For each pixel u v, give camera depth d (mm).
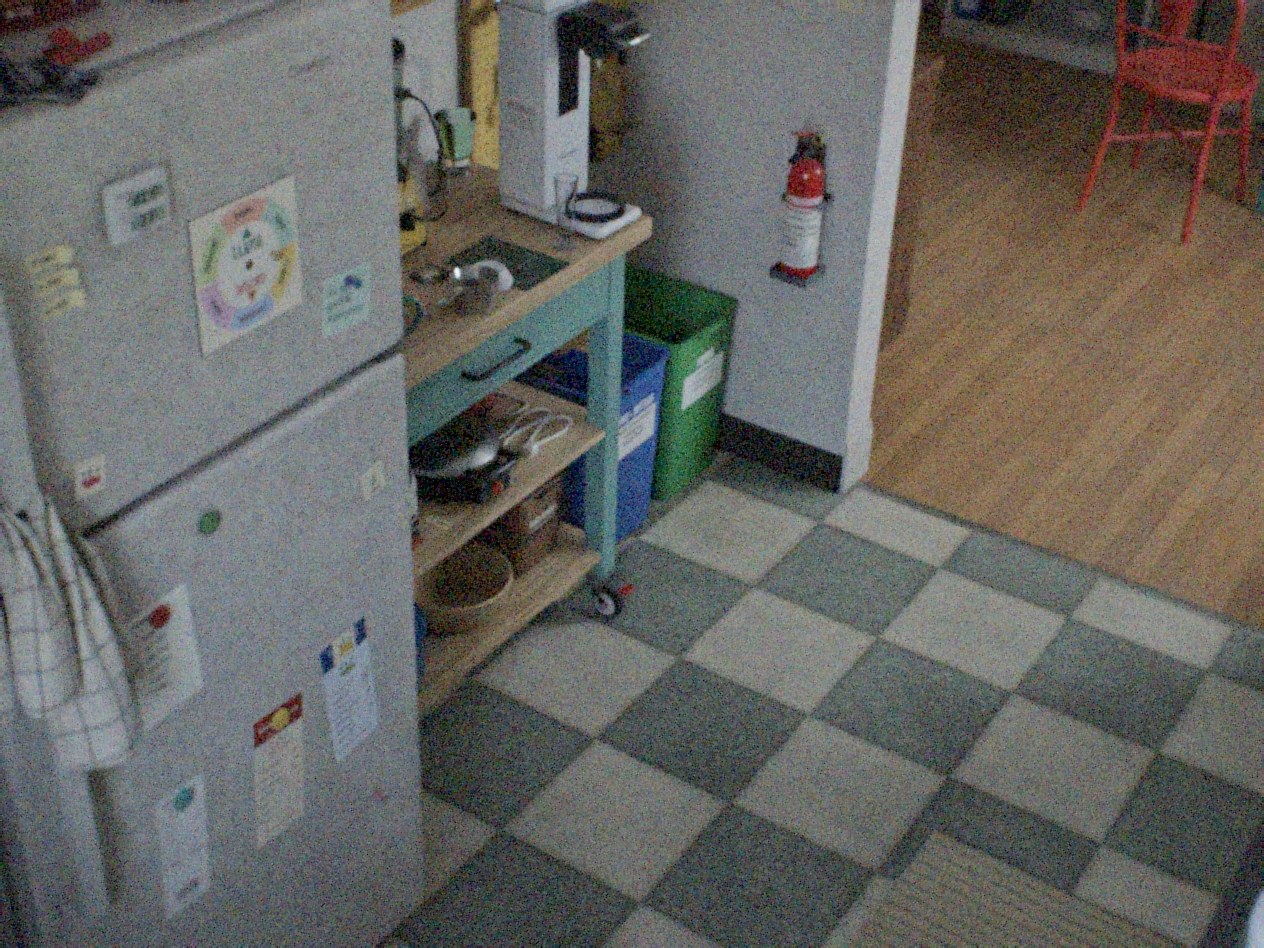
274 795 2471
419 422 2966
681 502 4166
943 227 5494
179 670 2208
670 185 4109
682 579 3910
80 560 1950
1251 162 6009
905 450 4391
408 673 2668
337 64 2095
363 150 2186
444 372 2981
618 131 3953
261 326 2131
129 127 1853
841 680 3635
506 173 3297
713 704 3559
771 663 3674
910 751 3460
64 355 1878
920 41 6930
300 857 2580
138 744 2188
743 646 3719
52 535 1886
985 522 4136
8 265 1776
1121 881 3186
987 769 3424
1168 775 3425
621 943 3027
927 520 4135
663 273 4234
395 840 2796
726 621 3789
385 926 2857
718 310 4139
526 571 3610
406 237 3138
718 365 4130
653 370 3828
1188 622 3837
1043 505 4204
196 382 2065
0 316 1713
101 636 1946
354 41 2107
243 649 2305
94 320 1899
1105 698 3614
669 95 4002
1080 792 3378
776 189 3949
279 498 2267
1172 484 4299
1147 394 4663
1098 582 3950
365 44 2125
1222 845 3270
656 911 3090
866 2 3628
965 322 4970
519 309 3053
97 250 1870
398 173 3102
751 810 3308
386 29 2149
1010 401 4609
